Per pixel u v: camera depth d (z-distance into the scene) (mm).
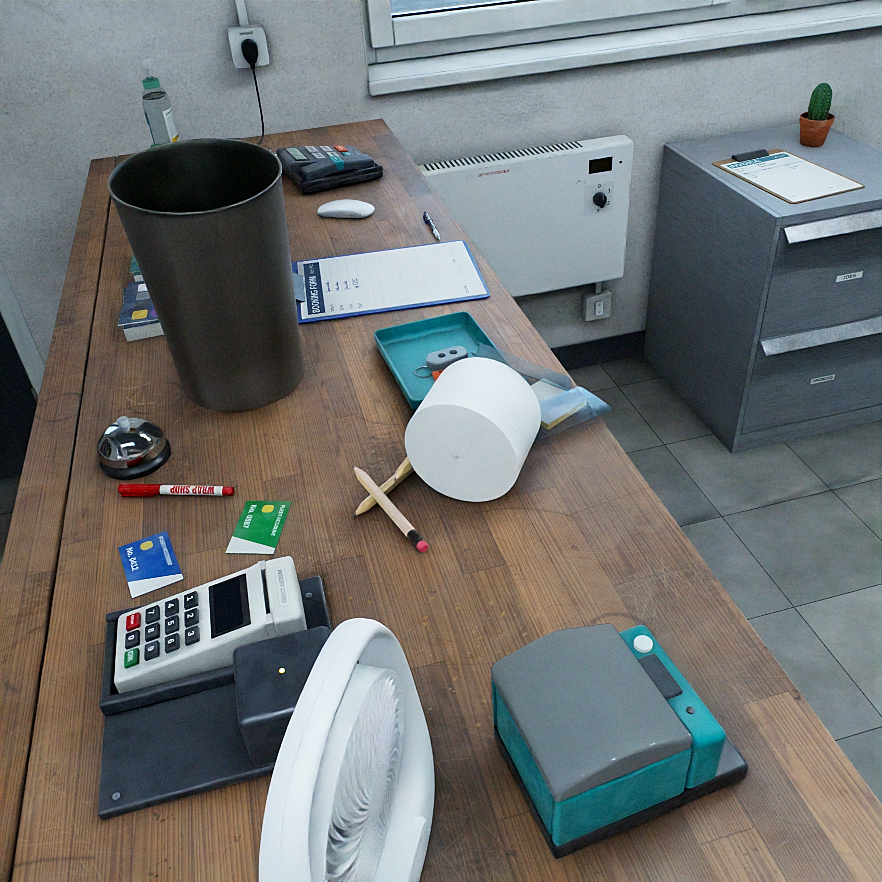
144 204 1091
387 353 1210
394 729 590
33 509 986
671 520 906
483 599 833
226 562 896
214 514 959
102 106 1999
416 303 1326
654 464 2407
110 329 1327
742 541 2143
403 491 971
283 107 2106
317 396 1139
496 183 2269
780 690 729
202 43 1976
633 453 2453
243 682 680
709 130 2448
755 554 2105
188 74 2007
